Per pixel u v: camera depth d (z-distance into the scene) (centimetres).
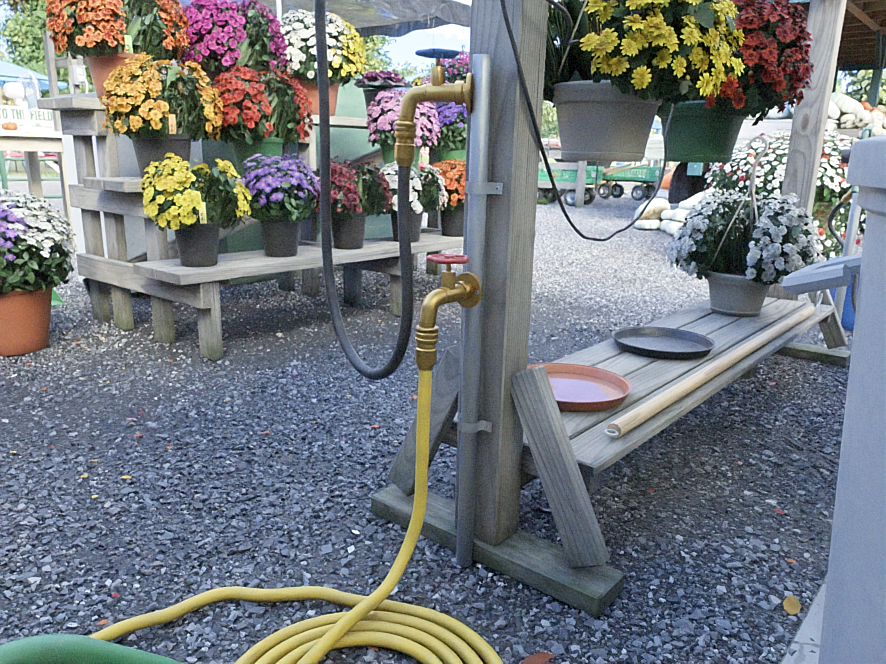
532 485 148.0
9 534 125.0
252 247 359.1
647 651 99.1
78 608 104.6
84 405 187.6
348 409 189.0
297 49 300.2
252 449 162.5
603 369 151.3
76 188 258.9
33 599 106.5
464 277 104.6
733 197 220.5
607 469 156.3
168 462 154.8
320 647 93.6
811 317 218.8
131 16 257.8
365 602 100.0
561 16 127.9
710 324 206.3
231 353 238.4
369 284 369.1
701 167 688.1
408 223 104.7
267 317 290.9
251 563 117.8
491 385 110.8
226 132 255.9
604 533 129.7
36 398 191.1
